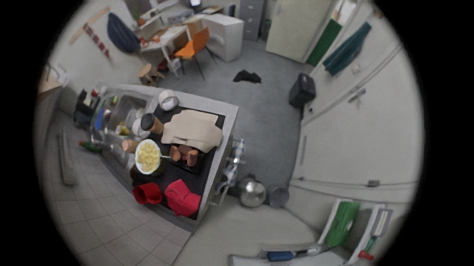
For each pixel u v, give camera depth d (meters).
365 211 0.175
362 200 0.237
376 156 0.234
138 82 1.441
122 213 0.213
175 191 0.411
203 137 0.378
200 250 0.249
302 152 1.207
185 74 1.725
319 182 0.725
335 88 0.738
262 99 1.559
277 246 0.336
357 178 0.347
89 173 0.222
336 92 0.723
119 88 0.604
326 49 1.260
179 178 0.430
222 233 0.407
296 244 0.337
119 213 0.201
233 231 0.449
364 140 0.360
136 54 1.102
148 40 1.048
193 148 0.422
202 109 0.516
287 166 1.304
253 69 1.729
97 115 0.554
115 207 0.211
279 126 1.447
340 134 0.631
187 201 0.402
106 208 0.169
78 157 0.208
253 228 0.521
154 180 0.425
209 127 0.394
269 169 1.302
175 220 0.362
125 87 0.598
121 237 0.119
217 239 0.348
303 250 0.238
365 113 0.364
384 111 0.183
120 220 0.177
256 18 1.415
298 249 0.242
